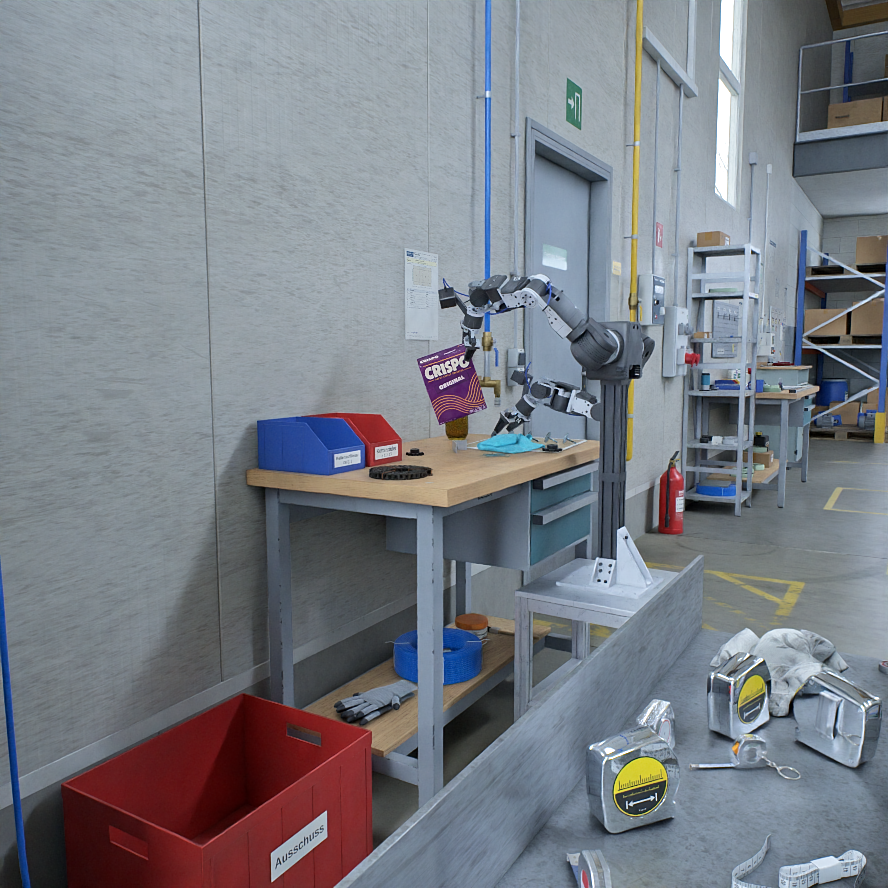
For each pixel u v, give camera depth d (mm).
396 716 2115
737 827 813
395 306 2572
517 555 2235
